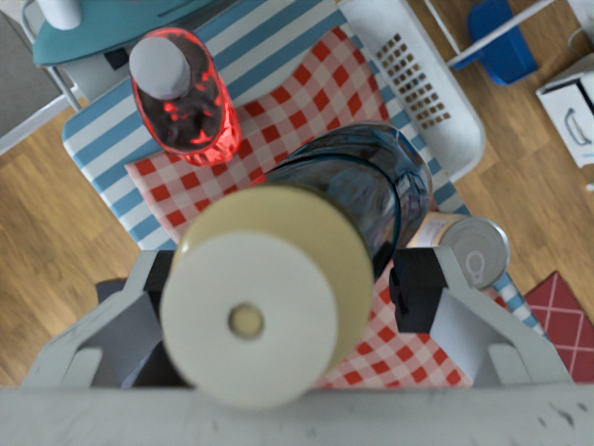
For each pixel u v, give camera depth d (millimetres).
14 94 1258
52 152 1284
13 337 1320
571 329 1498
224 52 463
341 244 57
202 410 65
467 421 62
